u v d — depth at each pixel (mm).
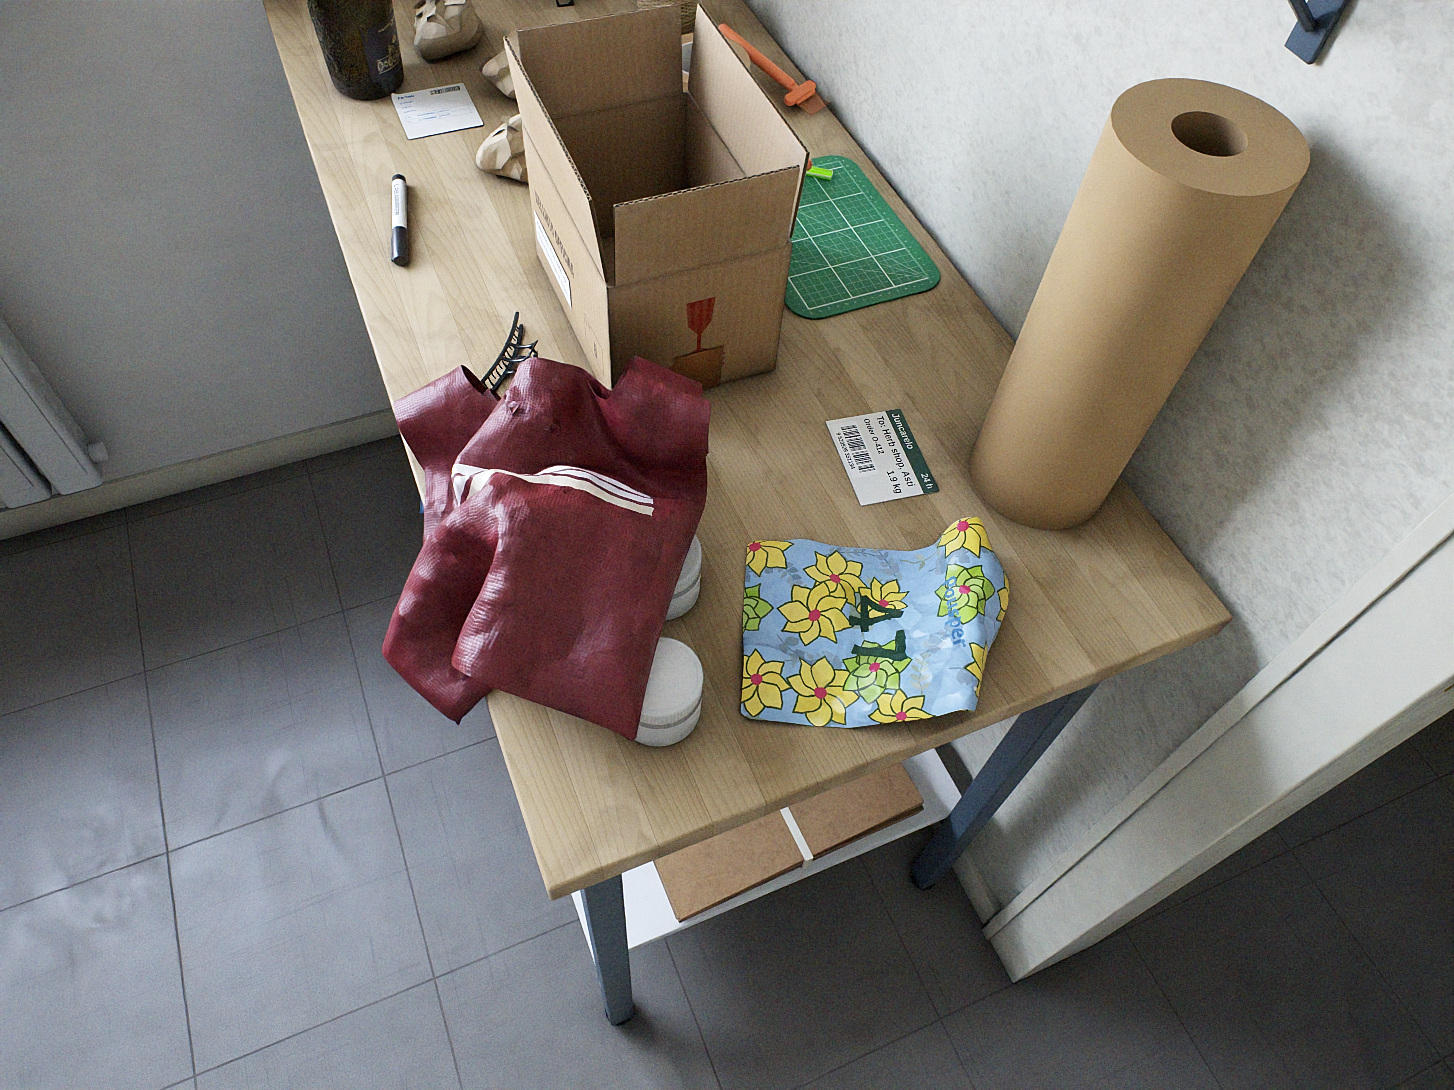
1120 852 1127
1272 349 755
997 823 1431
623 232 772
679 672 735
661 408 768
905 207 1139
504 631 684
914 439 944
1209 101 662
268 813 1596
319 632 1780
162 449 1849
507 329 998
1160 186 619
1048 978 1518
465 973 1479
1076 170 893
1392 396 676
